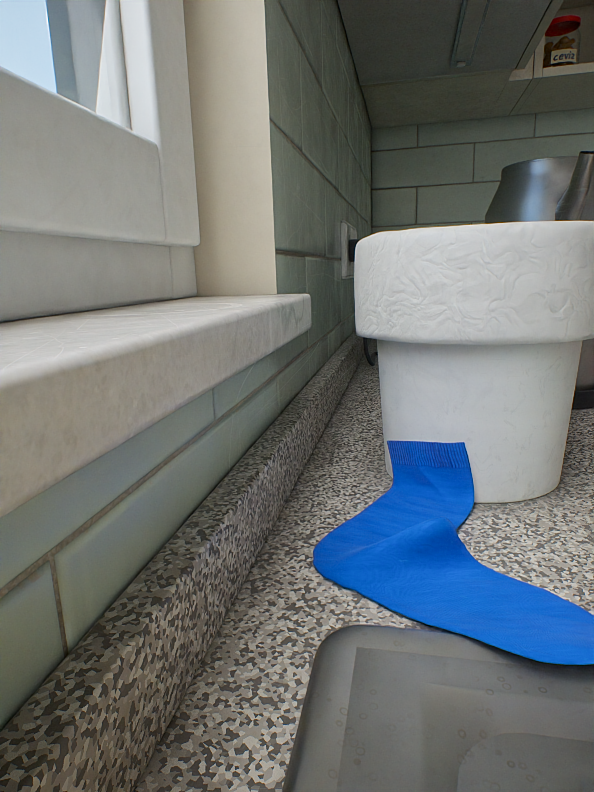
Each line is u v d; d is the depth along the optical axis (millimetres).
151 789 180
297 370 542
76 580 183
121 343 155
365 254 391
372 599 278
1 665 149
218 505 281
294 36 510
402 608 268
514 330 331
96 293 315
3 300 243
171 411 186
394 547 296
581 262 329
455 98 1257
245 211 443
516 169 630
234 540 279
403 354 390
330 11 732
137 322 217
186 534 251
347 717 204
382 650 239
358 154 1146
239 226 447
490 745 197
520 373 358
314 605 277
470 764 189
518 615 258
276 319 329
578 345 378
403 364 392
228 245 452
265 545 340
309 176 594
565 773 185
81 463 135
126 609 196
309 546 336
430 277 342
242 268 454
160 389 176
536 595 274
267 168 432
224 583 265
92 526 194
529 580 291
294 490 424
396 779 178
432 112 1364
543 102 1315
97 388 140
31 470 116
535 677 220
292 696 218
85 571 188
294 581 299
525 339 332
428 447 390
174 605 208
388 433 432
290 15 492
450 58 1014
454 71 1083
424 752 188
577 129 1401
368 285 387
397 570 293
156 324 205
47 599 168
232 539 276
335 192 802
